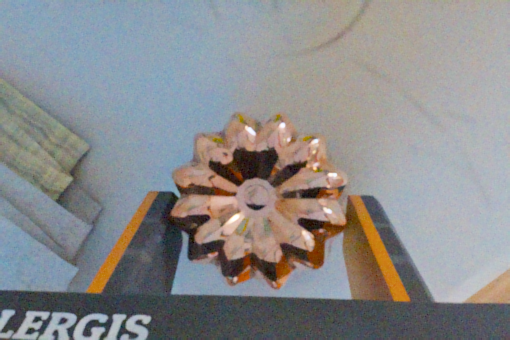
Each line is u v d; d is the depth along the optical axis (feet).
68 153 0.552
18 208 0.521
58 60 0.581
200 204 0.364
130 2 0.576
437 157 0.503
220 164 0.367
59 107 0.574
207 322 0.214
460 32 0.514
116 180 0.554
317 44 0.536
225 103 0.544
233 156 0.369
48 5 0.592
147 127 0.555
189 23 0.561
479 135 0.499
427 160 0.504
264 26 0.547
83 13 0.583
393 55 0.522
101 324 0.213
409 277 0.302
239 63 0.547
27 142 0.553
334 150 0.520
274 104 0.536
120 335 0.207
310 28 0.539
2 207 0.521
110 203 0.552
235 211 0.375
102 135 0.562
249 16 0.551
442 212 0.496
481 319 0.216
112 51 0.572
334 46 0.533
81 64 0.576
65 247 0.502
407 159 0.507
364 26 0.530
